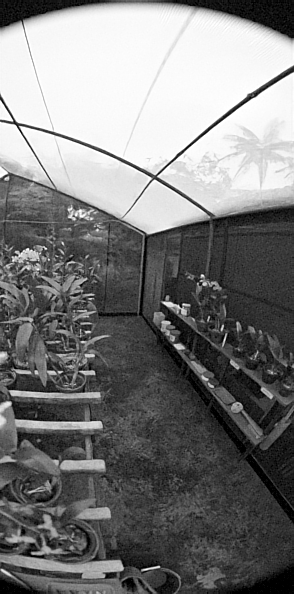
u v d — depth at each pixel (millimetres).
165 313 2907
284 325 914
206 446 1162
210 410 1578
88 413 777
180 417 1520
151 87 414
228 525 432
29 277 1441
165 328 2451
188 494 740
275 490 565
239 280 1327
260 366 1078
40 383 1821
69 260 1937
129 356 2612
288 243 920
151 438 1278
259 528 331
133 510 631
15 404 1441
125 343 2988
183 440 1247
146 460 1057
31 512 165
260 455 847
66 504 613
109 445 1183
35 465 256
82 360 1143
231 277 1537
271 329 1098
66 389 824
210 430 1334
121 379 2086
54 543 146
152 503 688
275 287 1066
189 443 1210
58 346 1270
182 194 1413
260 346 915
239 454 1023
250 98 252
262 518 402
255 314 1260
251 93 222
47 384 1820
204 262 1963
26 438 1095
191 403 1708
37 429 589
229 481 792
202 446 1166
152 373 2237
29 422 605
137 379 2104
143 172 1300
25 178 2872
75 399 811
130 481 866
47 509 259
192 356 1819
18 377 925
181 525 500
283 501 451
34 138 1172
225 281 1500
